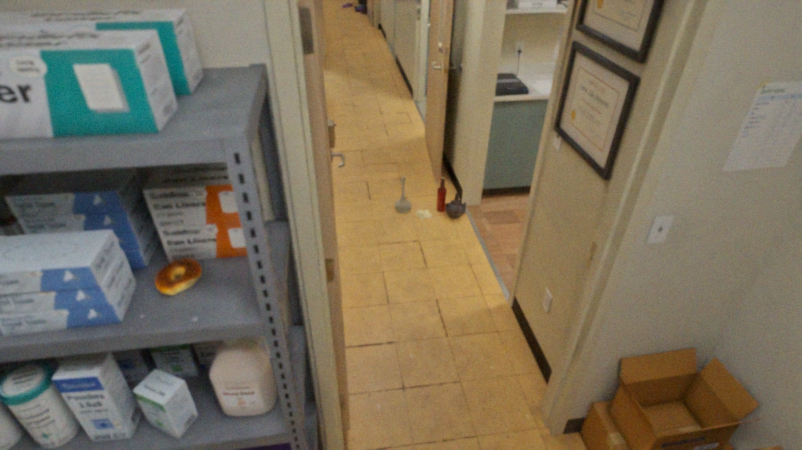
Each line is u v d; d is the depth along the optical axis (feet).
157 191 3.374
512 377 8.154
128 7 3.225
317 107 4.283
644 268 5.443
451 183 13.576
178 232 3.604
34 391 3.566
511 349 8.654
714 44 3.968
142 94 2.361
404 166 14.406
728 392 6.067
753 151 4.675
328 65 22.745
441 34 11.730
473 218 12.123
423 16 17.063
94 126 2.428
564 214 7.035
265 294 3.079
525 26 11.885
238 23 3.377
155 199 3.408
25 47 2.230
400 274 10.339
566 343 6.456
